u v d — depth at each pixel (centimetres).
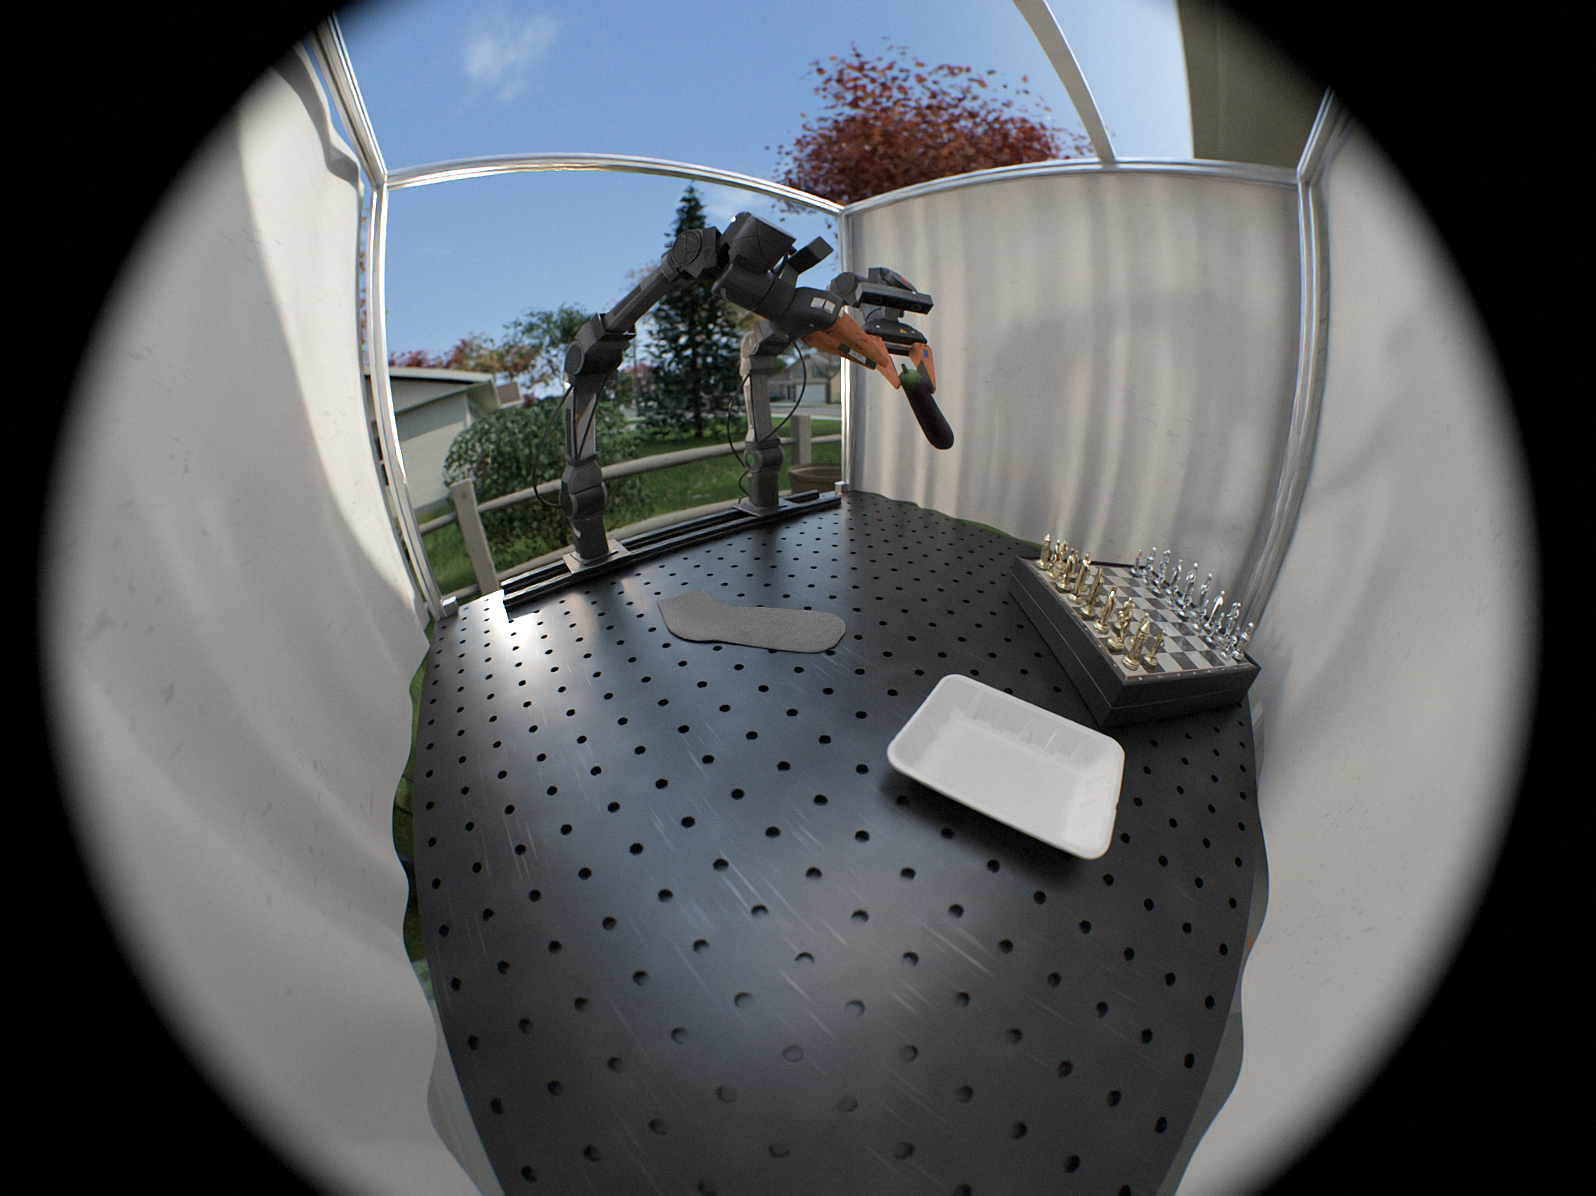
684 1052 13.5
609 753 36.6
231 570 9.2
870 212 73.3
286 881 6.5
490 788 30.7
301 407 16.8
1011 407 76.2
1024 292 58.8
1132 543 64.1
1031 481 78.9
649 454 813.3
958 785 32.1
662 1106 9.7
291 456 16.4
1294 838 11.8
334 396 25.0
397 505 47.3
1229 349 30.3
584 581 71.7
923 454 99.6
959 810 30.1
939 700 38.6
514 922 19.6
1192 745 29.6
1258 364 26.5
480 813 27.9
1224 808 21.3
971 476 92.1
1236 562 43.5
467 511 156.5
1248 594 40.6
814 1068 12.8
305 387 17.2
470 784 30.6
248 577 11.3
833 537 86.1
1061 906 20.1
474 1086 6.9
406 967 11.9
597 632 56.1
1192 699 32.4
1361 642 10.0
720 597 64.3
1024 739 35.2
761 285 34.2
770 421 89.1
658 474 589.5
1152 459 54.0
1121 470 60.4
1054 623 48.1
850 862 26.9
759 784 34.1
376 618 37.0
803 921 22.7
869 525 92.9
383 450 41.5
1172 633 39.2
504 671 47.5
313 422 20.5
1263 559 36.5
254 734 8.5
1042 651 48.7
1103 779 27.1
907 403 97.6
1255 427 32.0
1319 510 20.7
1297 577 26.3
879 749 37.1
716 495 444.0
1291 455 26.1
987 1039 12.8
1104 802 24.5
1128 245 35.0
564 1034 12.8
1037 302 57.6
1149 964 12.9
